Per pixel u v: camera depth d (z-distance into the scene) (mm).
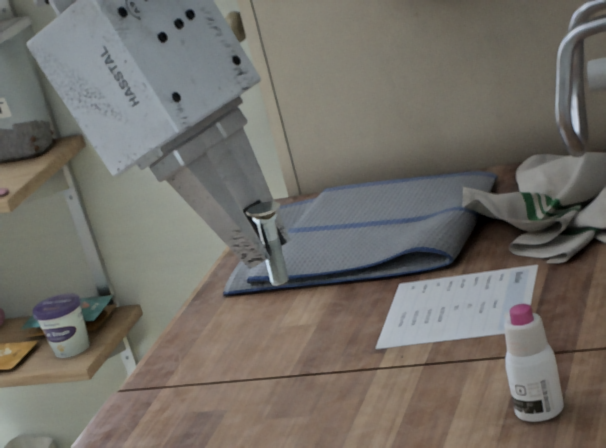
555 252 1231
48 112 2116
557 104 1079
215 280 1403
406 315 1206
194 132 806
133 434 1141
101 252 2235
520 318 957
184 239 2175
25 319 2322
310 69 1487
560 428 973
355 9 1438
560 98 1075
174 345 1283
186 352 1261
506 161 1476
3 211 1910
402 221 1365
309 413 1092
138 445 1121
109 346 2141
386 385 1100
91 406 2417
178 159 787
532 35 1399
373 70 1467
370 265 1293
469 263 1271
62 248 2254
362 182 1539
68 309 2085
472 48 1424
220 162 837
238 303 1333
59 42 772
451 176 1434
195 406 1157
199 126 811
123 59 757
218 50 816
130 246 2212
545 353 967
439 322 1176
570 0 1371
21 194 1935
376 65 1463
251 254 823
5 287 2332
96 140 794
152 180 2135
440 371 1097
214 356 1237
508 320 972
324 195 1488
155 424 1147
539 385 971
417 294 1239
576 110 1149
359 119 1500
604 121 1424
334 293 1292
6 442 2524
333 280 1310
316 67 1484
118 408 1193
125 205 2174
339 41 1461
